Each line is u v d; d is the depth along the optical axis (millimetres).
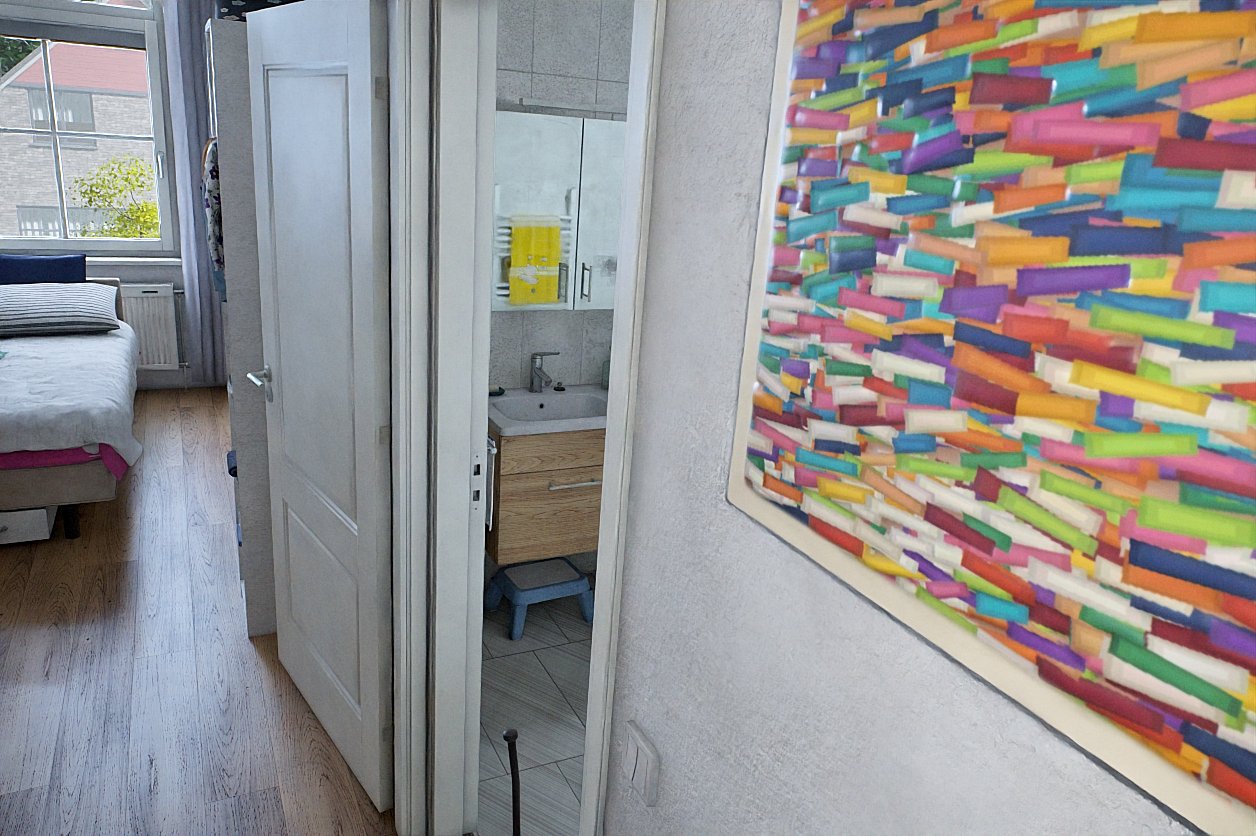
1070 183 500
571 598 3683
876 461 658
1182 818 535
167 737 2699
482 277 1976
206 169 2786
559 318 3497
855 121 653
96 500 3825
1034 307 528
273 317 2650
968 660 597
